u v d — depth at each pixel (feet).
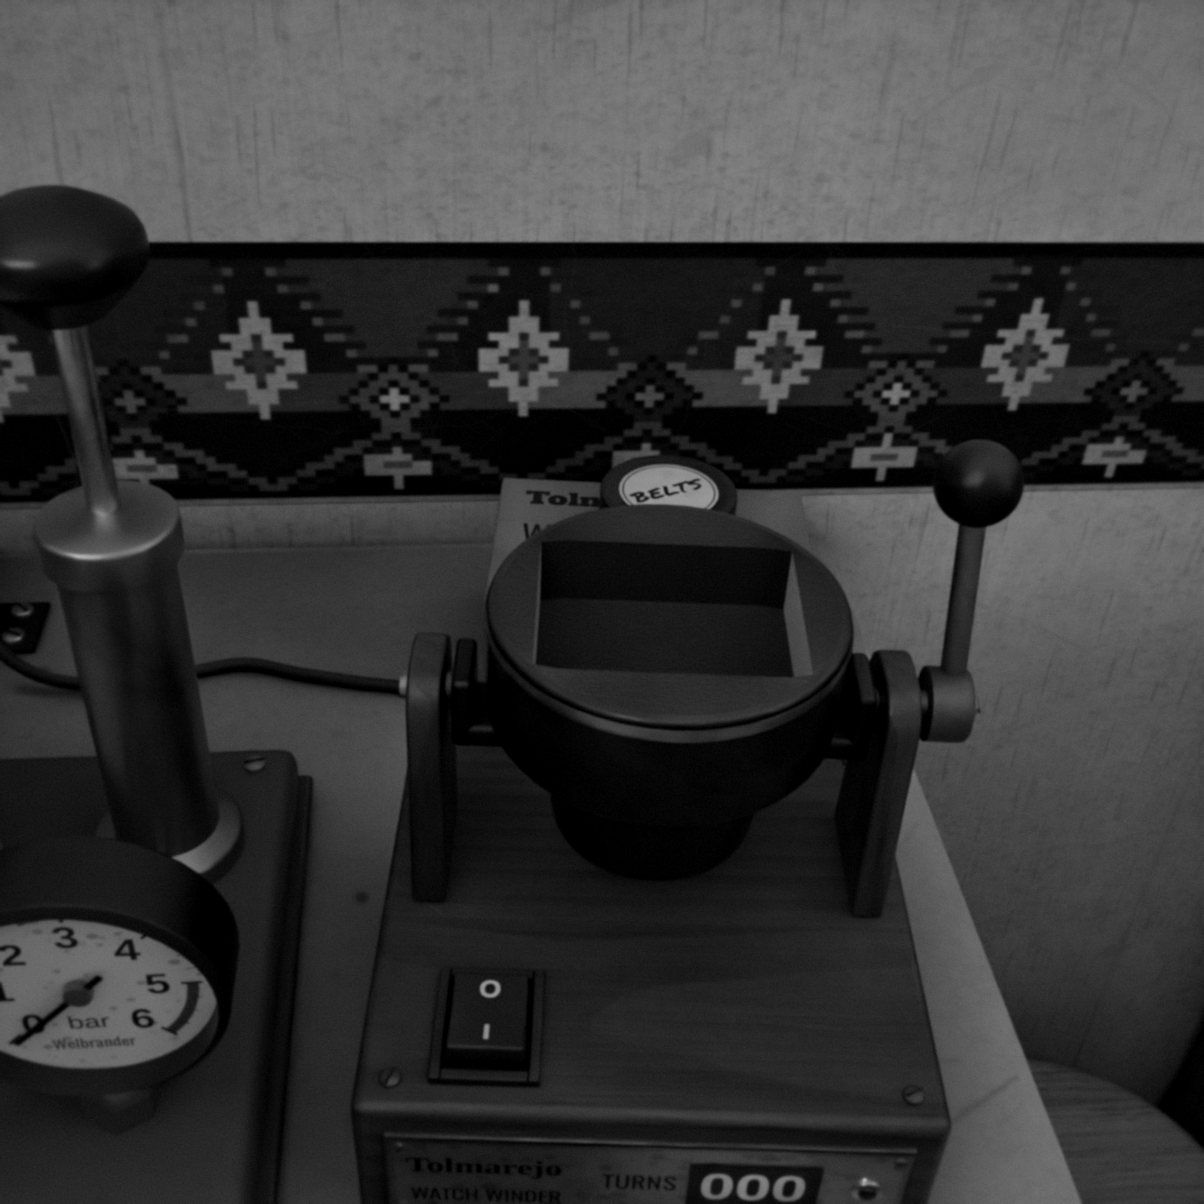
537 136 1.899
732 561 1.371
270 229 1.942
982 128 1.950
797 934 1.410
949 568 2.409
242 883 1.561
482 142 1.897
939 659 2.531
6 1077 1.229
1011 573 2.428
